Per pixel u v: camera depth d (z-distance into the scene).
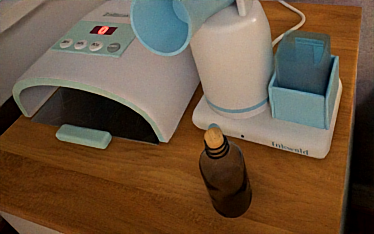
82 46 0.433
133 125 0.441
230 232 0.326
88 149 0.425
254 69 0.362
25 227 0.457
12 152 0.437
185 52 0.461
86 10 0.648
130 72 0.405
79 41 0.440
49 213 0.366
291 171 0.366
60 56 0.432
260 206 0.342
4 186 0.399
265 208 0.339
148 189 0.372
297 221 0.326
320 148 0.356
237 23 0.339
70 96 0.499
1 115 1.020
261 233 0.322
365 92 0.714
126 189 0.376
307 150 0.360
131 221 0.347
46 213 0.366
